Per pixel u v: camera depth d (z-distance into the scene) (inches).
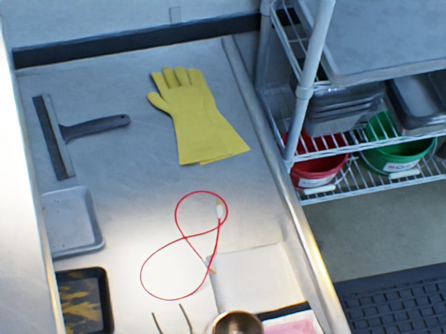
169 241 54.51
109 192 56.61
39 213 30.15
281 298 51.69
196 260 53.73
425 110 70.19
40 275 28.27
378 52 55.33
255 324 47.53
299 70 56.18
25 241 29.00
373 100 63.33
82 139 59.09
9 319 27.37
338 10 57.48
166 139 59.13
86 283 52.68
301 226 53.94
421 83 71.84
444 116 66.37
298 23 66.62
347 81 53.85
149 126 59.76
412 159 80.12
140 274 52.98
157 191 56.67
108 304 51.03
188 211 55.80
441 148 84.01
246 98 60.00
